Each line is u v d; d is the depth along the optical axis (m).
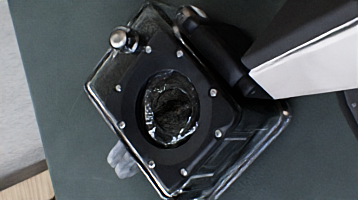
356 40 0.060
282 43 0.070
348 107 0.182
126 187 0.290
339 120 0.233
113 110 0.238
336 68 0.065
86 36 0.308
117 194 0.293
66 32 0.316
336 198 0.233
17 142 0.841
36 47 0.328
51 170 0.318
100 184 0.299
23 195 0.941
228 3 0.263
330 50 0.063
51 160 0.318
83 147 0.306
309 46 0.066
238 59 0.225
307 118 0.240
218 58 0.224
